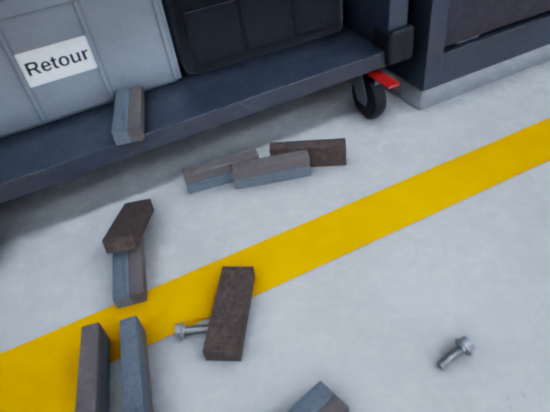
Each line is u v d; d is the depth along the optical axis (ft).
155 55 2.920
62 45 2.648
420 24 3.159
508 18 3.413
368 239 2.635
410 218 2.720
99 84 2.864
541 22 3.538
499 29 3.465
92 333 2.177
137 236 2.591
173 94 2.984
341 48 3.214
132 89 2.917
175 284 2.543
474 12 3.236
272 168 3.008
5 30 2.484
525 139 3.140
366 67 3.122
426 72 3.305
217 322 2.241
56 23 2.574
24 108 2.746
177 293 2.497
